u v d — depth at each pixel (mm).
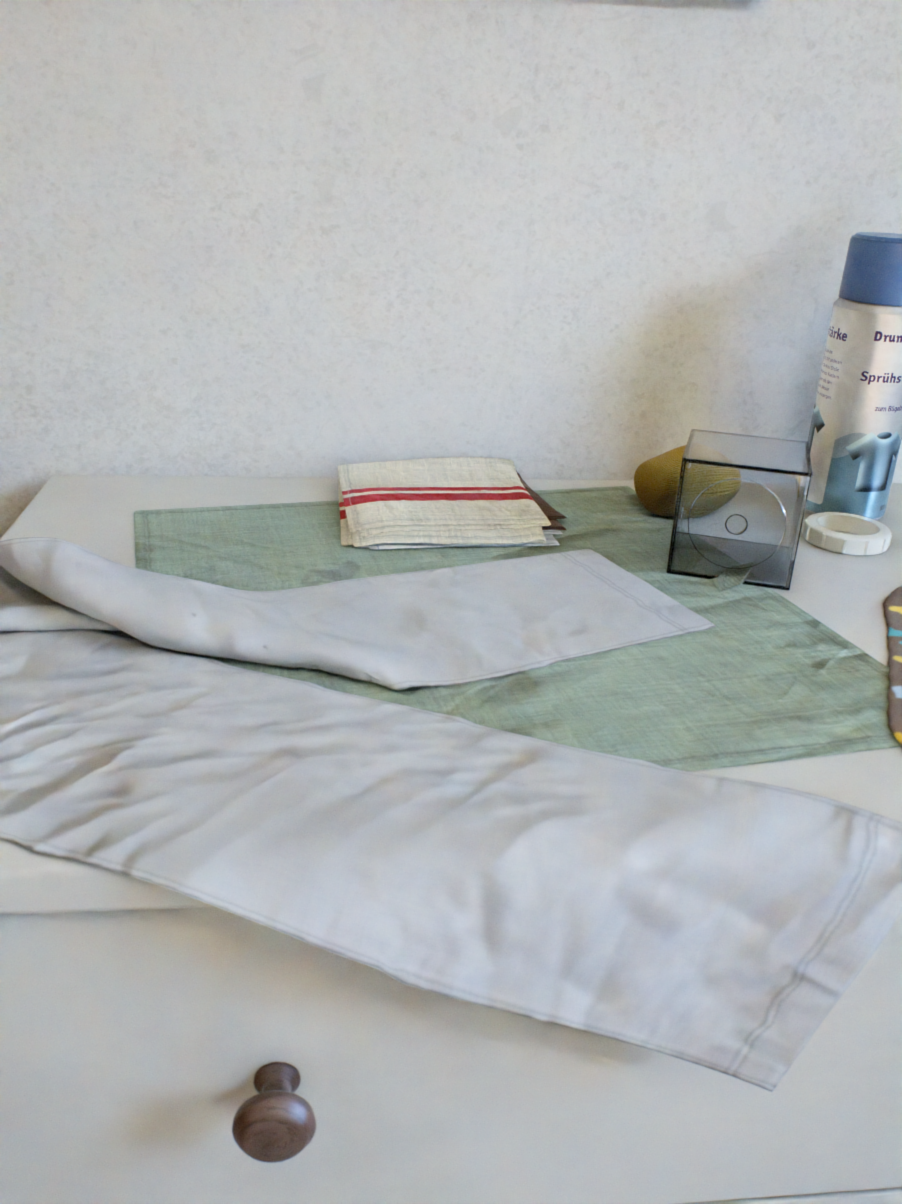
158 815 402
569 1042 456
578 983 407
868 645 578
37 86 702
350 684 509
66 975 411
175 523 704
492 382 819
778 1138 498
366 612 581
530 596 611
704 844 404
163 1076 439
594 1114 477
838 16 736
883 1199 526
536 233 776
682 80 743
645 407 841
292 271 769
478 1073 458
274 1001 428
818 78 752
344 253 767
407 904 385
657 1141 490
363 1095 456
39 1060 428
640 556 686
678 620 590
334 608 583
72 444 804
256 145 731
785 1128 495
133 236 747
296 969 422
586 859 396
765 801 421
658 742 472
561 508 769
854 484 755
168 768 432
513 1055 456
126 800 410
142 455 814
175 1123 451
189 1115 450
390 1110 462
